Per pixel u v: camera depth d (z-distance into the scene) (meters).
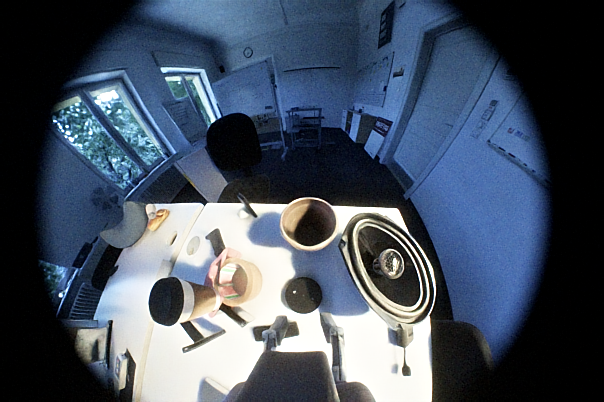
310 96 2.540
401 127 1.046
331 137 2.661
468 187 0.310
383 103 1.197
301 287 0.189
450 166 0.452
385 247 0.171
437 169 0.600
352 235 0.176
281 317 0.082
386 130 1.314
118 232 0.208
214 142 0.630
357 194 1.257
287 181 1.553
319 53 1.441
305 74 1.993
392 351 0.077
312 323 0.150
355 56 1.303
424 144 0.774
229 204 0.381
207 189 0.997
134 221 0.256
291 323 0.148
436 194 0.641
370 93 1.448
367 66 1.151
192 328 0.125
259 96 1.172
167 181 1.529
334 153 1.992
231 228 0.312
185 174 0.787
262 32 0.993
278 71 1.963
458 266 0.330
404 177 1.238
